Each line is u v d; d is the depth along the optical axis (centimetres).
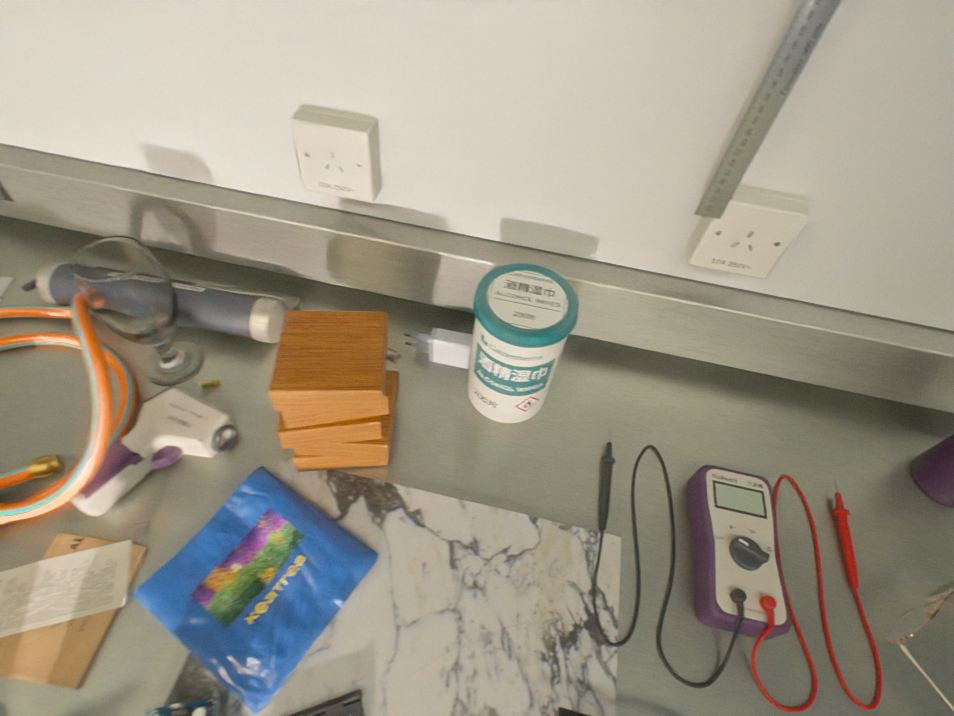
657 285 63.1
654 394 69.2
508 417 63.6
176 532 54.0
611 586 53.7
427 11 47.0
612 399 68.2
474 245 65.1
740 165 48.2
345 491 57.8
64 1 53.3
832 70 44.0
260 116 58.8
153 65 56.7
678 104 48.7
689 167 53.1
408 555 54.1
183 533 54.0
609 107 50.2
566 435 64.4
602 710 47.1
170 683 46.2
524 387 58.5
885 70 43.3
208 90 57.7
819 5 38.0
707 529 54.4
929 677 51.0
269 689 45.9
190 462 58.7
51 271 67.0
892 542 59.1
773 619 48.5
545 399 67.4
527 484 60.1
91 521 54.1
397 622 50.3
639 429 65.7
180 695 45.5
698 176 53.6
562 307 54.0
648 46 45.5
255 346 69.1
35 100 63.6
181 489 56.8
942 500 61.8
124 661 46.9
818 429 67.7
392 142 57.9
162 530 54.1
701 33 44.0
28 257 75.8
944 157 47.4
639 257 62.9
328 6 48.4
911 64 42.6
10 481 54.2
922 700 49.7
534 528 56.8
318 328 51.0
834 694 49.5
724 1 42.0
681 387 70.2
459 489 59.1
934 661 51.9
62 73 59.9
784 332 62.3
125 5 52.3
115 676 46.2
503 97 51.5
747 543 51.7
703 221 55.9
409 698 46.6
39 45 57.8
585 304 65.5
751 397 70.0
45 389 63.0
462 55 49.3
